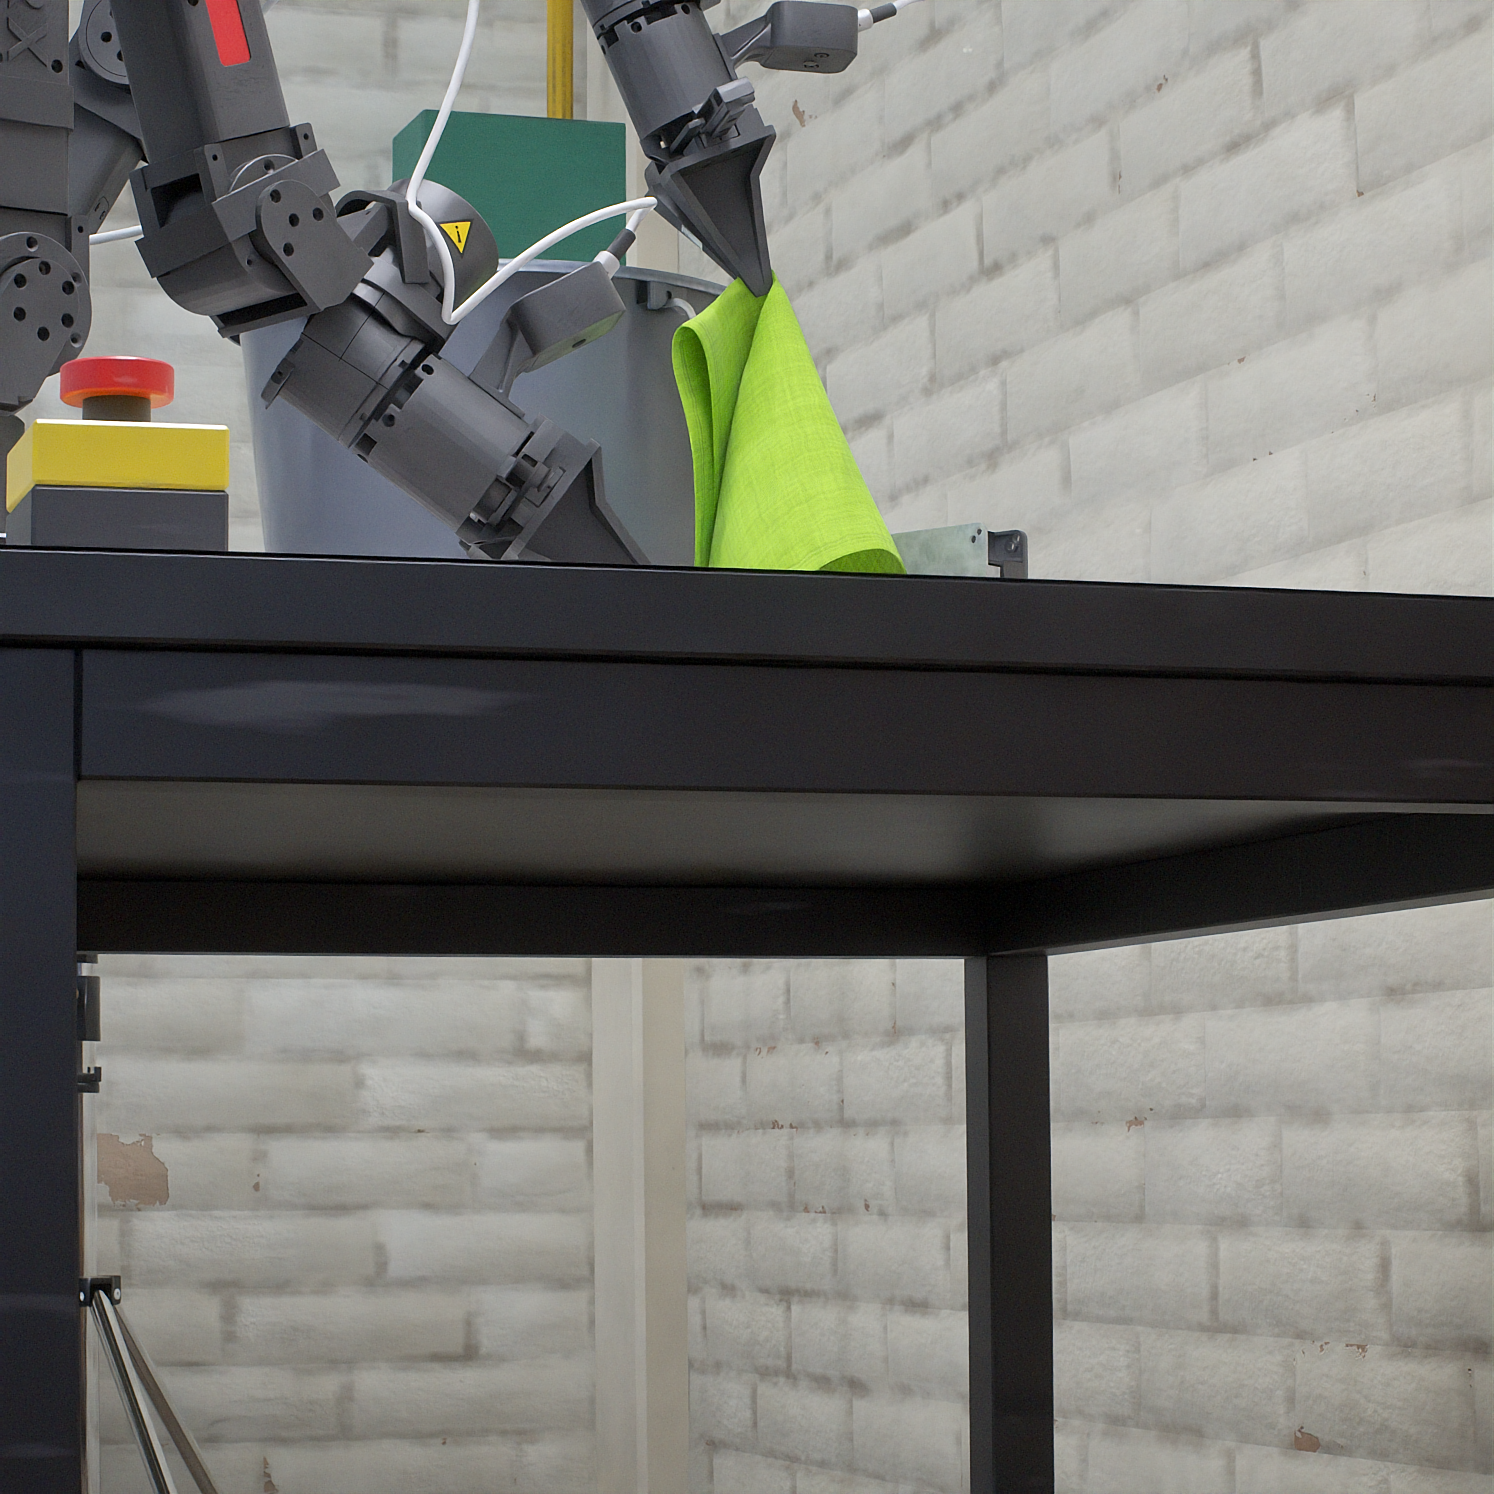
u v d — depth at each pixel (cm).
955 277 376.3
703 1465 435.7
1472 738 142.4
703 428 205.6
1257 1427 311.4
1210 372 325.3
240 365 453.1
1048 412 354.7
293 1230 445.2
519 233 450.3
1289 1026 308.2
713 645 132.8
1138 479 336.7
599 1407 454.4
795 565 200.8
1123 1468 334.2
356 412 174.4
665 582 132.4
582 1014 459.2
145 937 238.7
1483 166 282.2
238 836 206.8
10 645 126.5
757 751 133.9
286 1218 445.4
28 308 160.8
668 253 455.0
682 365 204.9
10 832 125.9
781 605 133.6
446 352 214.0
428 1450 448.2
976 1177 256.3
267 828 201.8
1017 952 250.9
